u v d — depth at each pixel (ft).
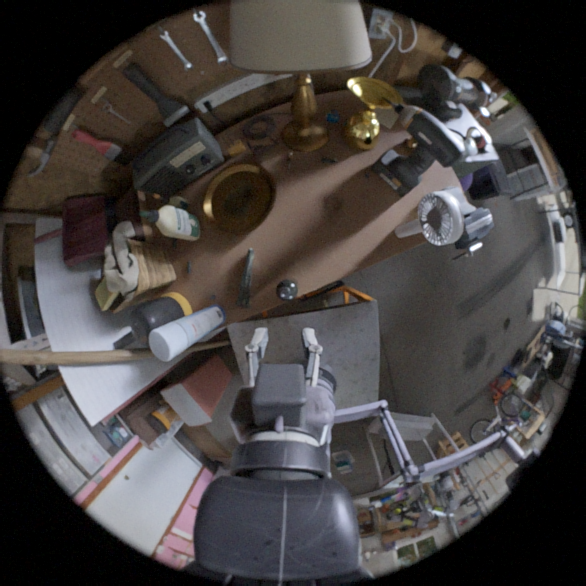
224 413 5.203
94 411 0.748
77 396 0.653
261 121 1.266
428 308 3.915
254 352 0.465
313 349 0.470
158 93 0.519
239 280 1.530
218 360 4.655
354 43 0.208
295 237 1.422
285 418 0.201
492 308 3.540
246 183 1.390
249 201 1.412
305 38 0.202
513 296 3.271
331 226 1.375
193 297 1.612
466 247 1.004
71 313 0.892
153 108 0.687
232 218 1.451
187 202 1.426
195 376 3.495
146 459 3.380
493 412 3.938
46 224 0.599
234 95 0.965
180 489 3.517
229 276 1.535
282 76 0.874
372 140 1.083
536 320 2.978
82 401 0.680
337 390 2.090
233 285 1.543
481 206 3.136
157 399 4.539
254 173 1.368
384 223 1.313
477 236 0.839
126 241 1.019
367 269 3.996
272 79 0.891
